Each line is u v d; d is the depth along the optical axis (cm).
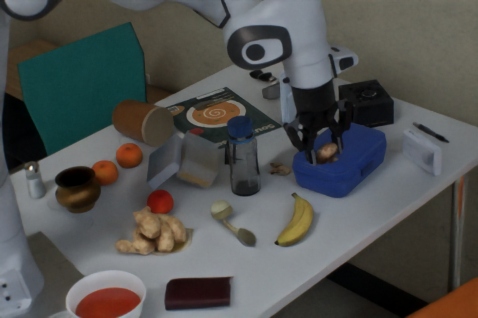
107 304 177.1
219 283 180.6
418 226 260.5
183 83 312.6
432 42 230.5
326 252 190.4
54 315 177.9
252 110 243.3
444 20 225.1
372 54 246.5
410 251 267.0
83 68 275.6
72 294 176.6
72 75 273.7
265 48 162.1
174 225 195.4
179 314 177.5
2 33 157.5
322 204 205.1
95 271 190.8
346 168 203.6
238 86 256.3
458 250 238.2
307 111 172.0
